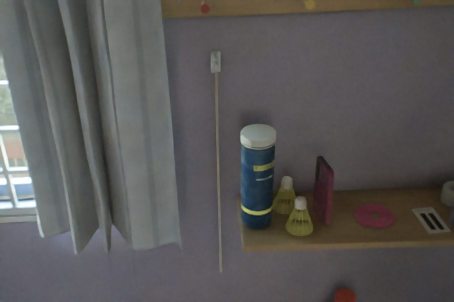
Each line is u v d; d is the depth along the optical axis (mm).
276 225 1377
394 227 1366
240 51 1286
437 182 1492
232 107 1357
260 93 1341
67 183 1270
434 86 1352
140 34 1125
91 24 1138
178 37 1264
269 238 1339
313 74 1322
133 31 1112
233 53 1288
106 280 1619
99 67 1169
